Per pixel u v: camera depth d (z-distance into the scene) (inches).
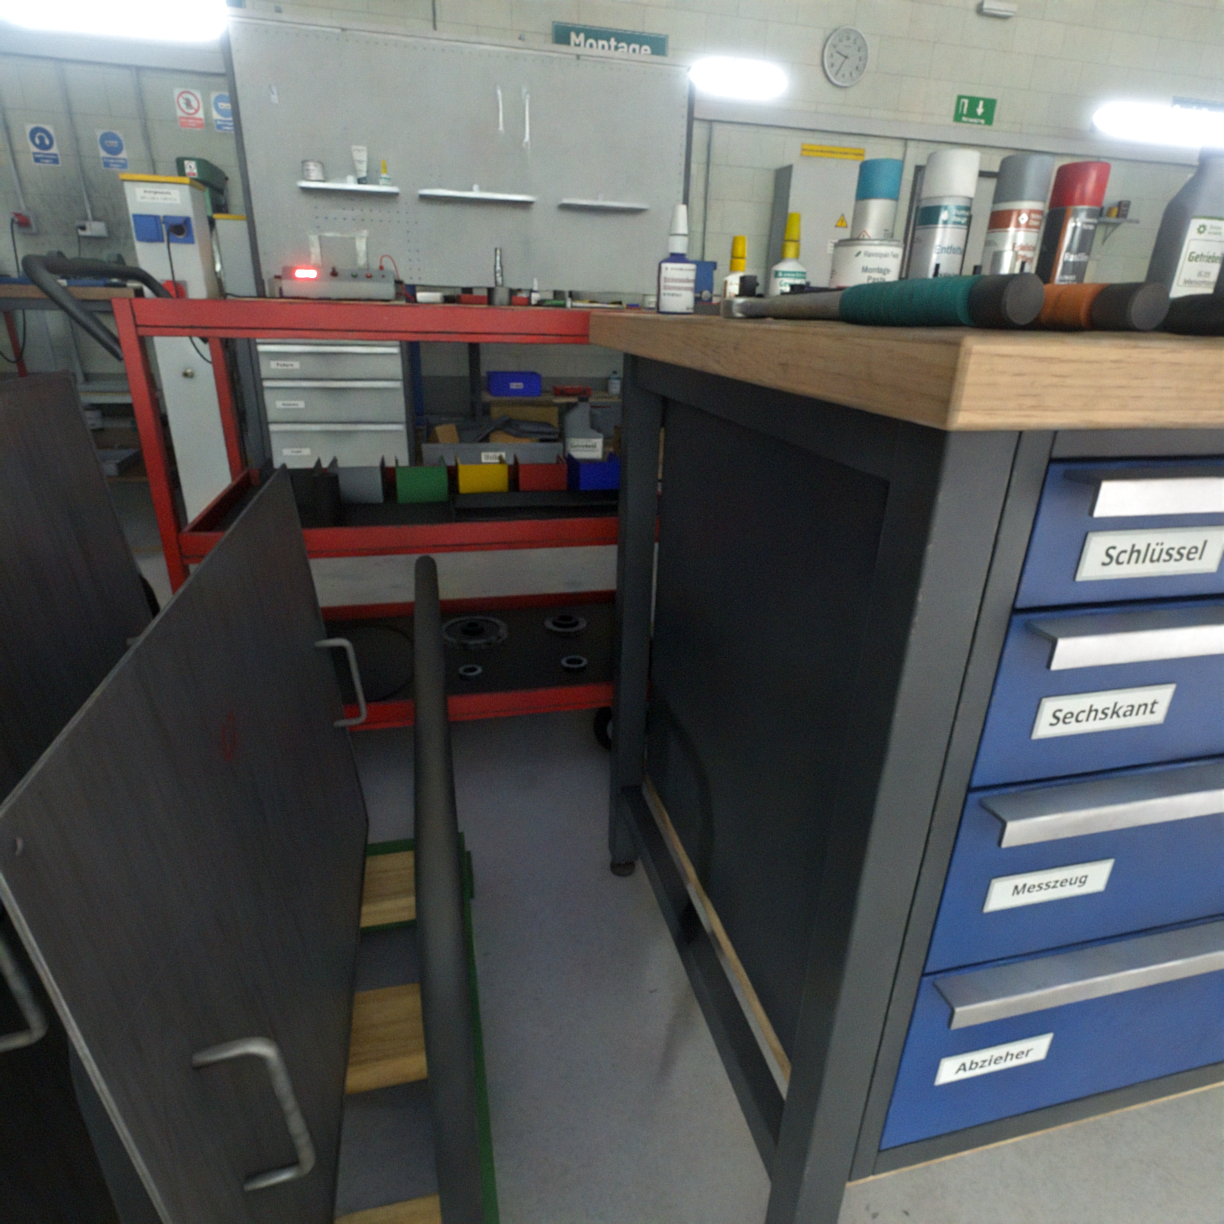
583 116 130.68
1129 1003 24.72
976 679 17.68
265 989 22.65
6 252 206.12
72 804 13.70
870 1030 21.68
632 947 43.93
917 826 18.96
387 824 53.60
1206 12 260.64
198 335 42.64
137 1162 14.10
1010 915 21.43
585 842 52.42
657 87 131.74
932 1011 22.26
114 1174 15.33
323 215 126.92
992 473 15.54
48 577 26.60
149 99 201.30
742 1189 31.99
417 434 161.57
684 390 30.58
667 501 38.63
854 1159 24.21
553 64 126.77
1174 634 17.31
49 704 25.47
